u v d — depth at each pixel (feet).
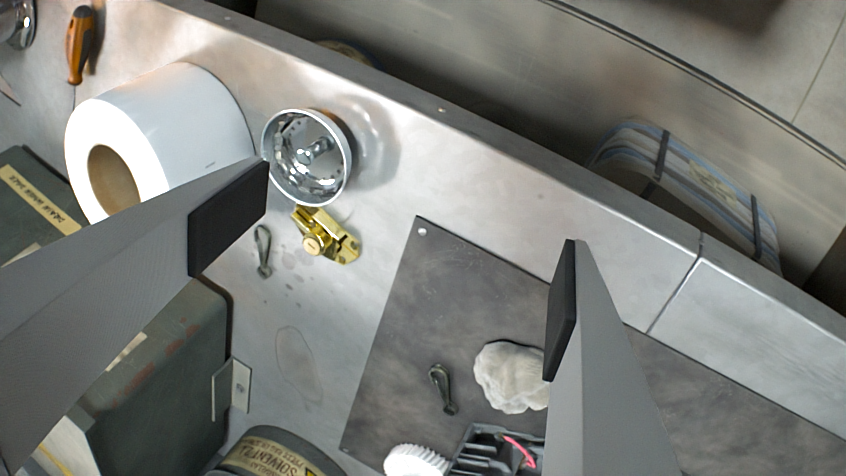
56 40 1.856
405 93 1.478
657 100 3.246
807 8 3.168
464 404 1.825
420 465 2.006
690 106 3.176
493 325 1.622
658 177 2.748
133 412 1.675
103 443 1.555
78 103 1.959
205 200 0.353
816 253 3.213
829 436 1.335
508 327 1.605
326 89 1.487
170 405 1.913
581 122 3.511
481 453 1.774
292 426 2.338
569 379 0.287
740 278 1.281
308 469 2.247
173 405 1.936
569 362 0.301
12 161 2.148
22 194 2.026
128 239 0.282
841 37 3.139
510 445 1.787
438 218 1.542
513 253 1.501
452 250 1.556
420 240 1.582
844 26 3.091
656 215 1.377
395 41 3.737
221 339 2.096
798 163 3.026
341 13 3.783
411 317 1.731
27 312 0.208
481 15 3.429
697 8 3.534
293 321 1.985
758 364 1.353
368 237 1.667
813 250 3.215
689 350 1.422
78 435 1.454
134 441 1.750
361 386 1.986
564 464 0.237
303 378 2.127
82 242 0.268
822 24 3.167
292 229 1.775
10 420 0.195
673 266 1.335
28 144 2.277
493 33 3.457
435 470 1.967
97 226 0.286
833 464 1.368
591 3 3.835
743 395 1.399
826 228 3.112
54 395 0.229
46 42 1.889
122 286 0.279
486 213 1.477
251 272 1.955
